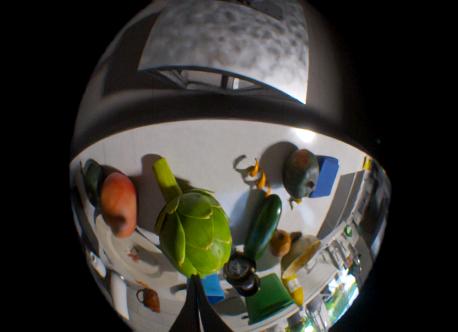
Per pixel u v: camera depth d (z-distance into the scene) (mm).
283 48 198
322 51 841
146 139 142
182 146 160
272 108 1086
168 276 244
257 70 216
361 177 476
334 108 1235
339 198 571
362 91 1222
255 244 216
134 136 135
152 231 201
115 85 581
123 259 212
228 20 153
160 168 141
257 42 187
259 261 326
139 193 167
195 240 111
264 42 188
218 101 967
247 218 238
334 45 728
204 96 924
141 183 163
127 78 625
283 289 330
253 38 182
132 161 146
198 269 115
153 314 263
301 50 201
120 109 718
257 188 215
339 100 1199
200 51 177
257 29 171
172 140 154
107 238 164
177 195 145
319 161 226
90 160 107
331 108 1224
